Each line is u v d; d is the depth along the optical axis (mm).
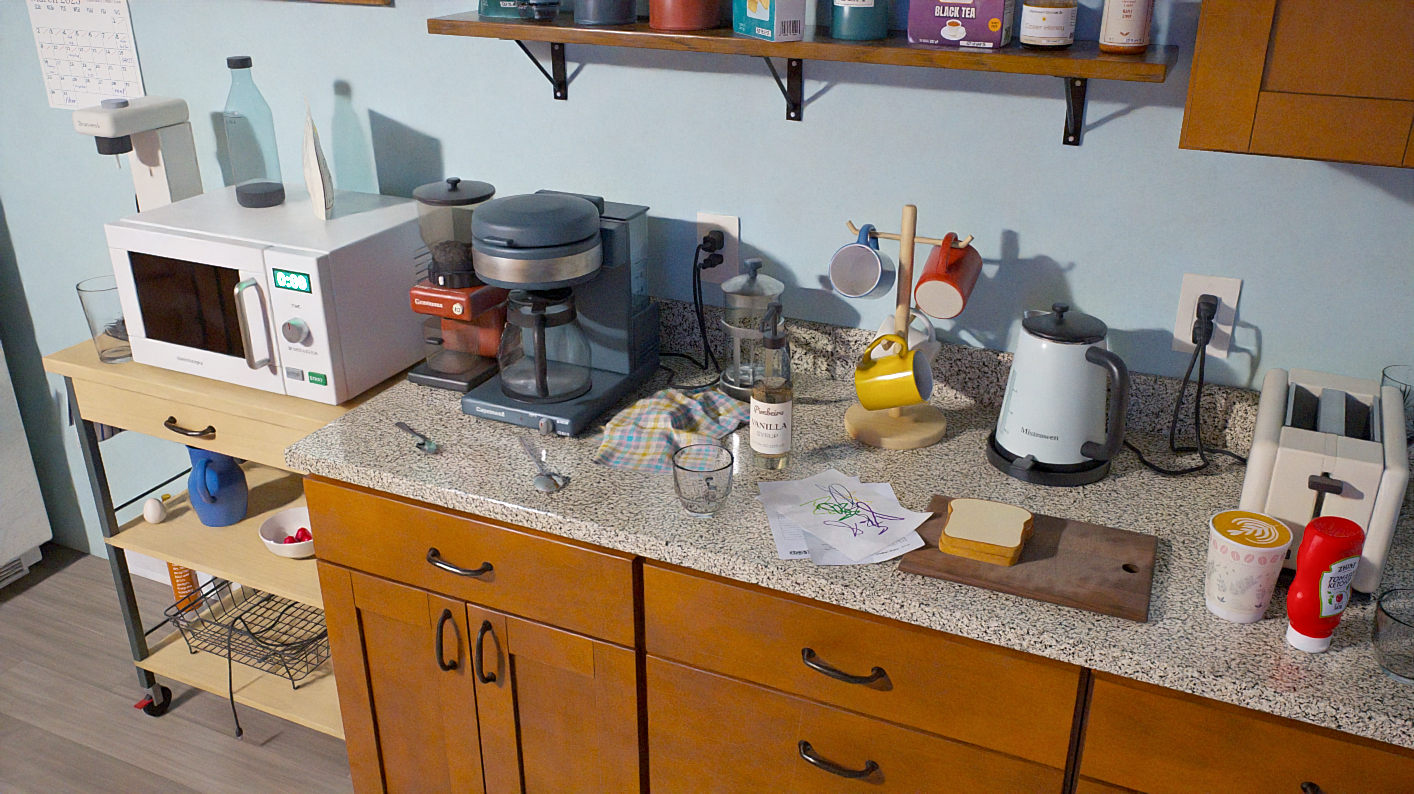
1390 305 1648
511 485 1689
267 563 2318
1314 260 1667
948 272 1697
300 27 2253
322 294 1924
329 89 2281
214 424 2131
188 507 2519
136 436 2944
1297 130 1320
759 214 2000
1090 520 1601
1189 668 1306
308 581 2260
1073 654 1357
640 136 2038
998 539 1479
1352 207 1622
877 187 1895
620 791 1800
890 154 1865
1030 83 1736
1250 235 1690
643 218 2097
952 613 1405
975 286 1889
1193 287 1744
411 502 1760
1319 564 1276
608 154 2078
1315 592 1293
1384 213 1608
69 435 3060
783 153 1940
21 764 2472
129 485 3033
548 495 1660
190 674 2493
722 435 1831
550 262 1730
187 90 2435
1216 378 1786
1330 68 1291
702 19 1767
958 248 1730
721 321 1922
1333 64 1288
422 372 1993
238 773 2449
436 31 1904
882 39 1683
